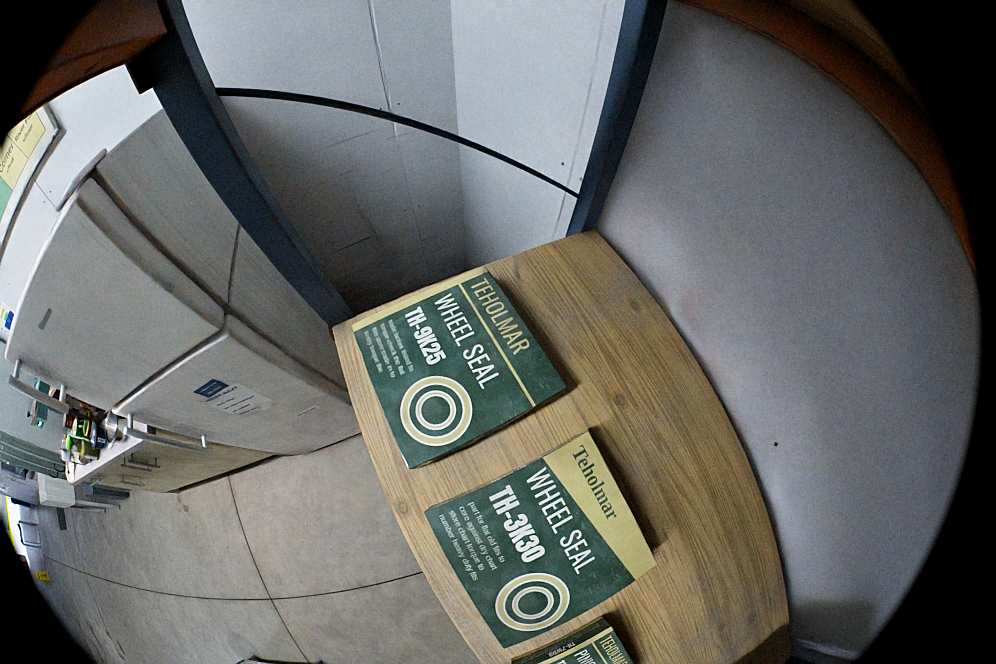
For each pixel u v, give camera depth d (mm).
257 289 557
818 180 110
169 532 913
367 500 1192
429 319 340
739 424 320
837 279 127
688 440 304
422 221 1193
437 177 1024
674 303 399
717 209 256
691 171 264
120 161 131
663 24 151
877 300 80
